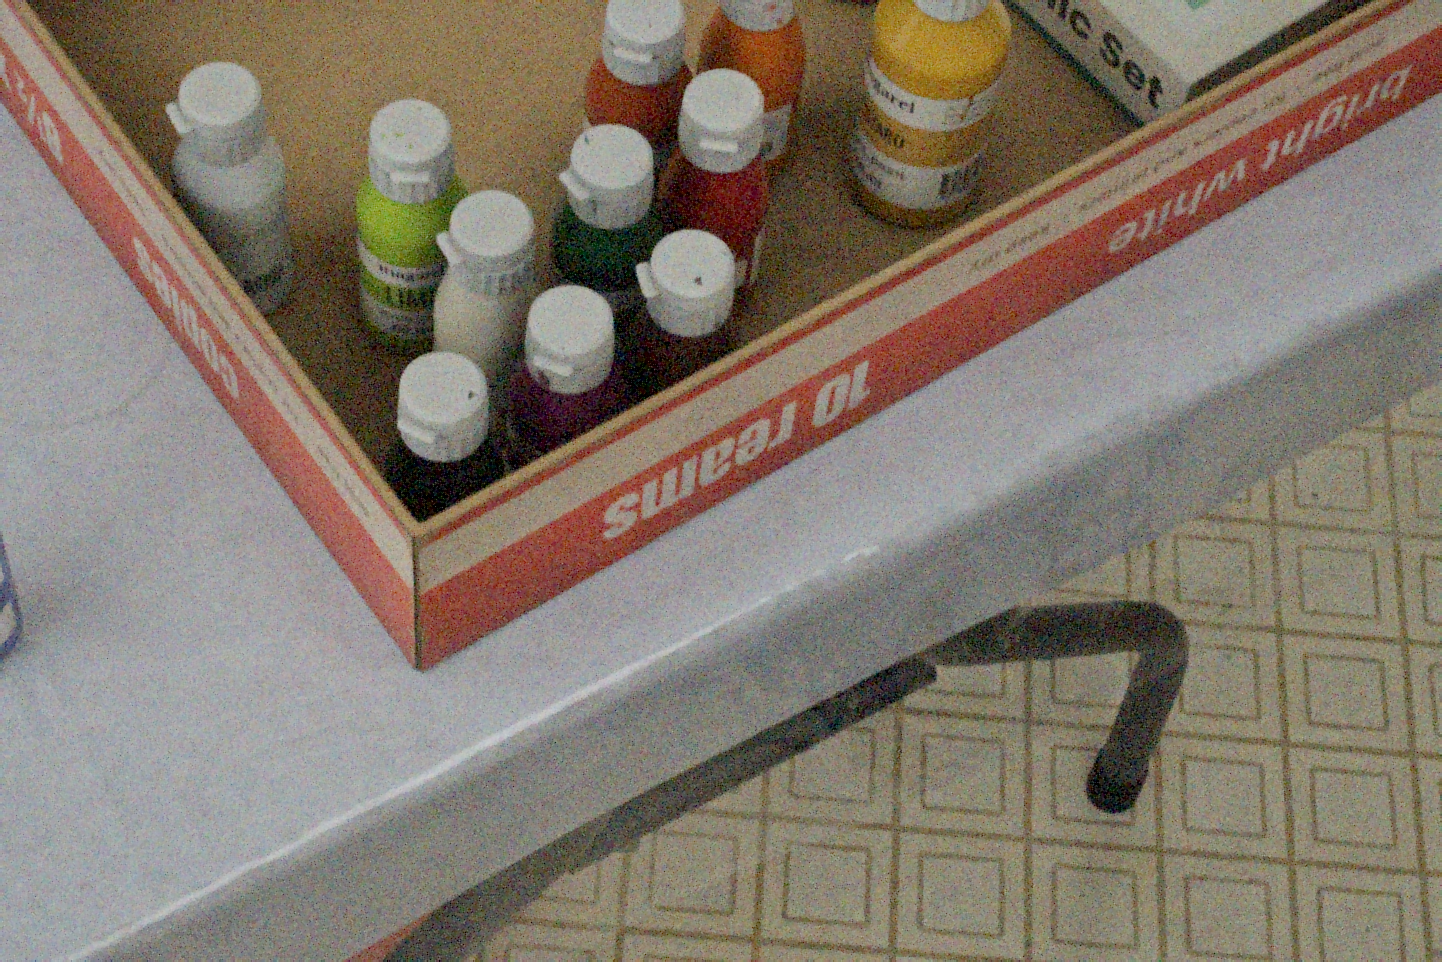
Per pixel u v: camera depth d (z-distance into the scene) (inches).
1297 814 68.47
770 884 66.59
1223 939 66.63
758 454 36.94
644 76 36.77
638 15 36.40
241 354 35.59
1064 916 66.66
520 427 34.99
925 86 37.27
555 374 34.10
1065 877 67.19
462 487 34.08
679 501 36.55
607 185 34.99
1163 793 68.53
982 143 38.76
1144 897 67.06
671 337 34.99
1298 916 67.07
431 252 36.21
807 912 66.28
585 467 34.31
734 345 35.57
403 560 33.84
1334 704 70.13
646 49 36.34
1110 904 66.90
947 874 67.03
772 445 36.99
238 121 35.16
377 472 33.49
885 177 38.99
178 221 35.24
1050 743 69.03
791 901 66.40
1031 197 36.32
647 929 65.79
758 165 36.70
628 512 35.90
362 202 36.13
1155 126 37.04
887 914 66.39
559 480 34.15
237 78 35.42
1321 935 66.85
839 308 35.31
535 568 35.48
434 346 36.42
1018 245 37.04
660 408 34.36
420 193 35.53
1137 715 64.44
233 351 35.84
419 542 33.18
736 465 36.78
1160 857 67.63
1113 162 36.93
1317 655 70.83
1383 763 69.36
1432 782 69.18
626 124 37.27
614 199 35.16
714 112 35.65
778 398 36.09
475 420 33.29
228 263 37.03
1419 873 67.87
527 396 34.64
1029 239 37.10
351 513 34.78
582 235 35.85
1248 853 67.84
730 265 34.45
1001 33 37.32
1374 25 38.70
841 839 67.32
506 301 35.14
